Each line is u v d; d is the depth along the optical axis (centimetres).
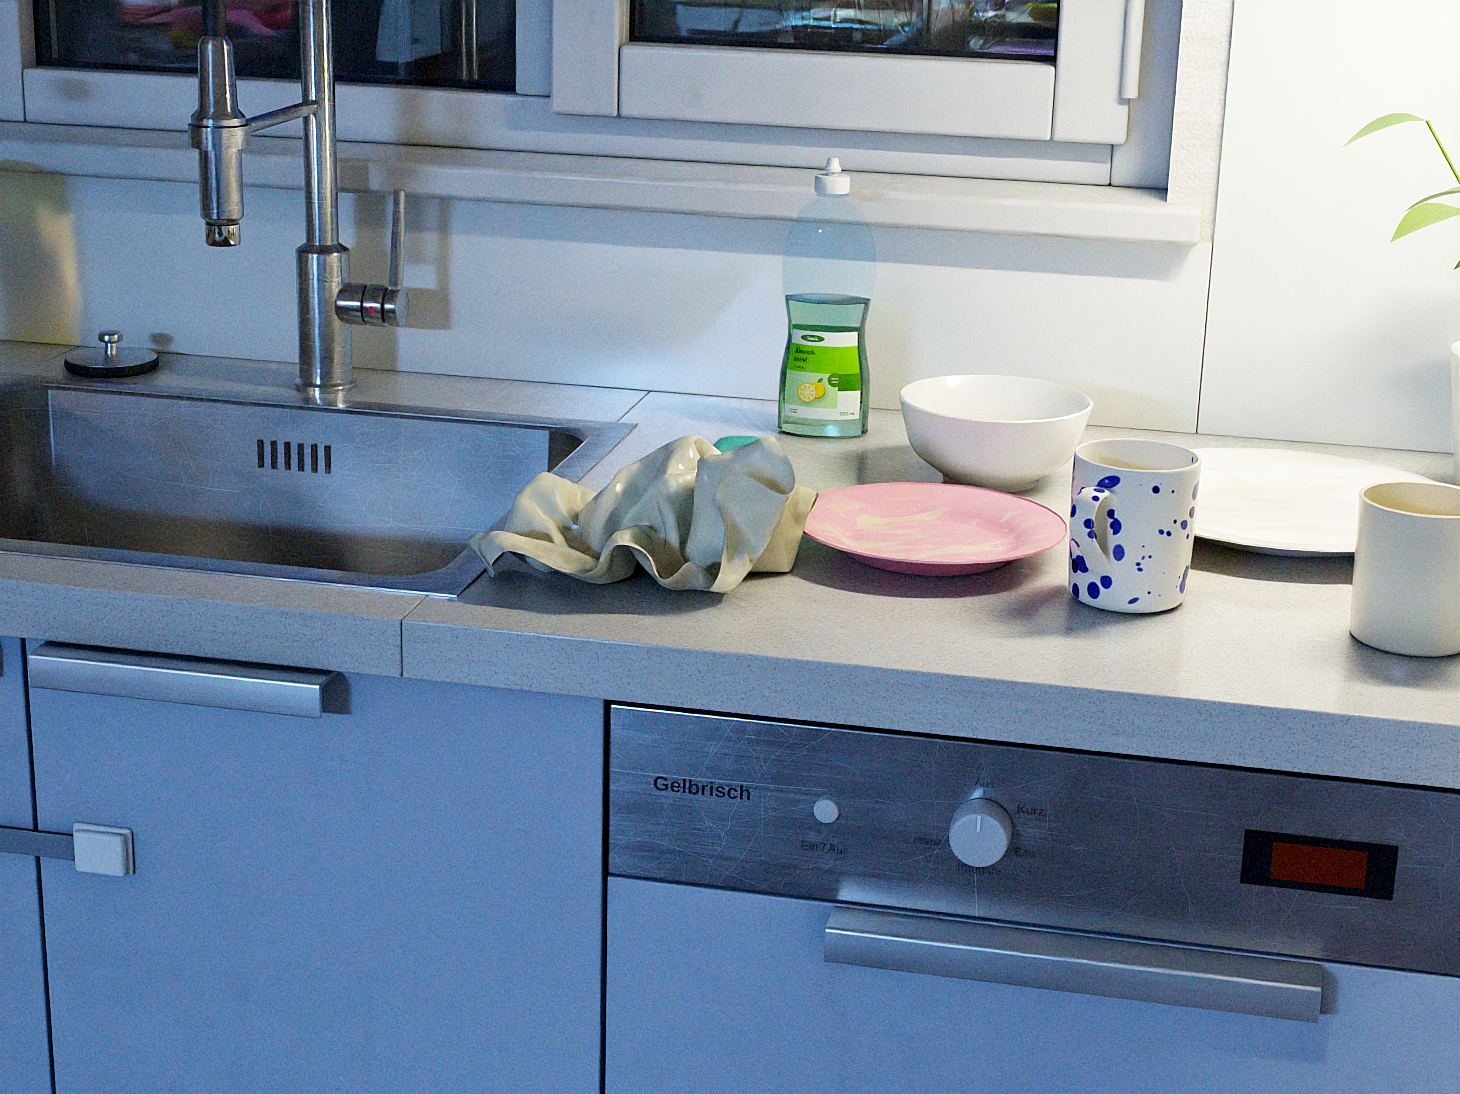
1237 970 144.3
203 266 214.8
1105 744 142.7
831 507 169.9
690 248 204.6
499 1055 160.0
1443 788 141.1
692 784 151.0
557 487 164.6
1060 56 198.1
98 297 218.0
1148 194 199.1
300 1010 162.3
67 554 160.6
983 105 200.6
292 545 204.2
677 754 150.7
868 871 150.2
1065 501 179.5
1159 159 200.9
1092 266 197.6
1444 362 193.7
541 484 164.1
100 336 209.8
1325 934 144.8
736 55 203.9
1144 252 196.4
